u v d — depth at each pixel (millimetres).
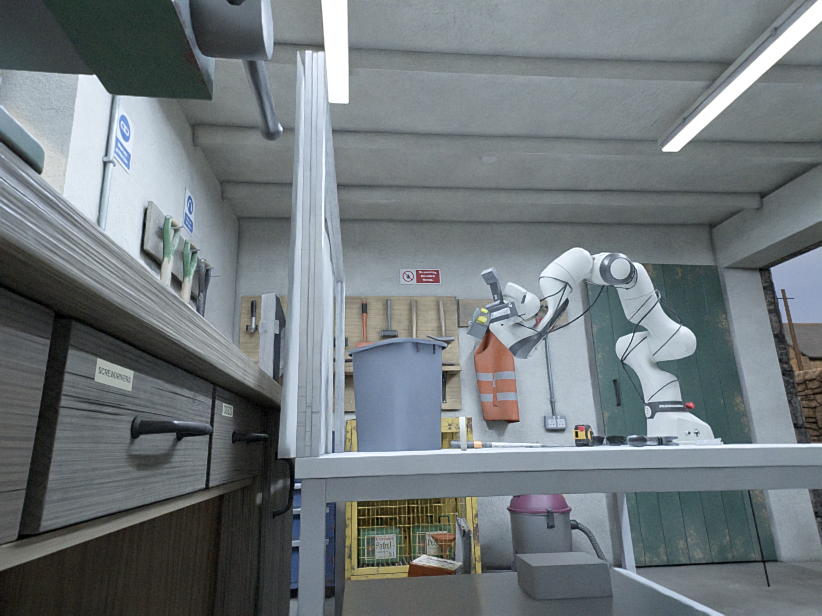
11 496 321
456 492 920
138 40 237
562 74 2324
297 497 2941
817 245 3652
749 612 2500
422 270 3853
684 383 3746
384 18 2105
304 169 1042
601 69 2351
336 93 2247
